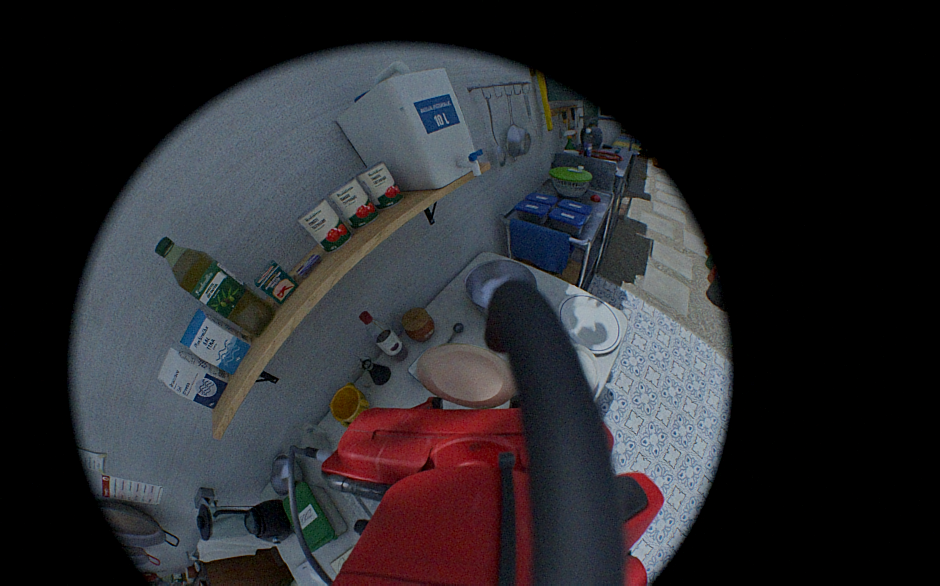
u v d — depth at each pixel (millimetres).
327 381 808
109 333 203
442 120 234
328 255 407
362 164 403
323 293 364
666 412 661
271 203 348
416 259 733
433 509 54
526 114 461
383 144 299
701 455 409
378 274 679
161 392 371
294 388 722
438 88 175
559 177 623
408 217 366
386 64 189
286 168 309
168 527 521
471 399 167
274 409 708
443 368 176
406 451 124
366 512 621
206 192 232
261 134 217
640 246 1057
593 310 547
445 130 254
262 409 670
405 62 195
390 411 182
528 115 427
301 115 228
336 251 397
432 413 169
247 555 1112
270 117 197
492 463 106
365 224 397
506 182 718
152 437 381
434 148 278
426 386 190
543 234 640
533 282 596
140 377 306
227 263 366
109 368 224
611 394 929
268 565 1174
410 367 772
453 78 268
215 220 286
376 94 173
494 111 411
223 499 731
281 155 279
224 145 187
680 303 739
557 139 664
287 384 693
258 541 883
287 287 386
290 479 145
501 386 159
